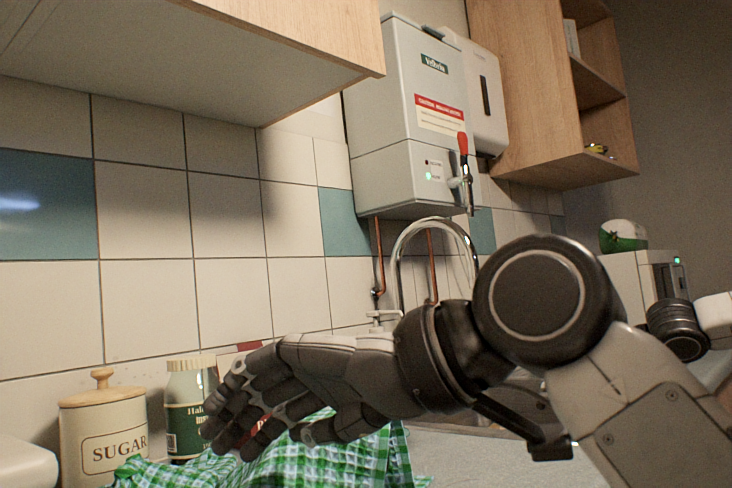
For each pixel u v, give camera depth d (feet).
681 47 8.159
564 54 5.092
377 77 2.703
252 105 2.988
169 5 1.962
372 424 1.120
